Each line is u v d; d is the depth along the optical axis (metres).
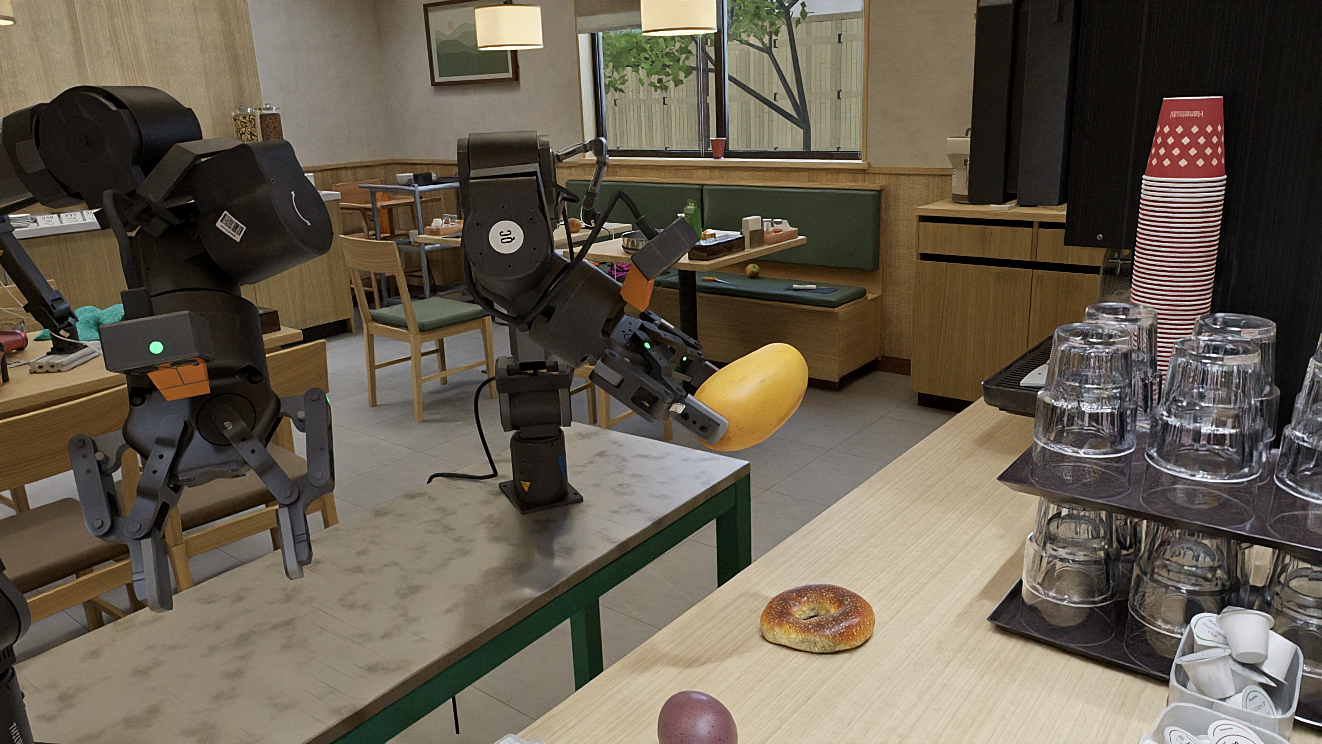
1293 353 1.003
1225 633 0.690
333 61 6.106
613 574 1.042
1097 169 1.081
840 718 0.767
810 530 1.095
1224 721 0.615
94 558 2.024
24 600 0.704
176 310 0.525
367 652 0.854
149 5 5.195
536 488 1.134
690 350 0.759
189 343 0.457
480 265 0.635
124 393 1.936
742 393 0.686
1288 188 0.971
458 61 5.882
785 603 0.896
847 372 4.267
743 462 1.255
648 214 5.115
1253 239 1.001
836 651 0.858
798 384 0.707
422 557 1.028
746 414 0.683
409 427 4.020
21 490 2.843
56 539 2.073
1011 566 0.996
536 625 0.947
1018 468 0.863
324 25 6.022
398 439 3.881
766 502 3.148
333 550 1.053
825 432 3.765
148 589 0.494
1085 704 0.772
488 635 0.889
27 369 2.407
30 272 2.390
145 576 0.496
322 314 5.529
